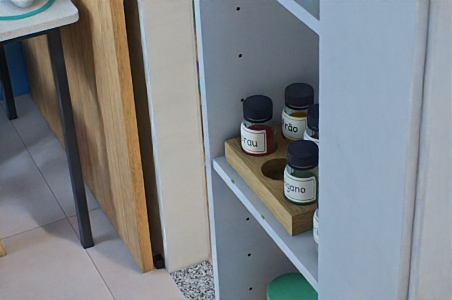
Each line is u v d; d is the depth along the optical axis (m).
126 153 2.620
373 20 0.688
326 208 0.846
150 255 2.813
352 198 0.796
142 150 2.737
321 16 0.756
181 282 2.819
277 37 1.270
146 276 2.846
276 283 1.442
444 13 0.634
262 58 1.276
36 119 3.537
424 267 0.752
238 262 1.438
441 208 0.727
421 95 0.676
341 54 0.744
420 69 0.664
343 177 0.800
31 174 3.271
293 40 1.284
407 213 0.730
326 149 0.814
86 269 2.882
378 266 0.789
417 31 0.646
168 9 2.419
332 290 0.884
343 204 0.814
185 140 2.640
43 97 3.418
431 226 0.732
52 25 2.497
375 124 0.728
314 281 1.126
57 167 3.296
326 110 0.793
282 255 1.471
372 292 0.812
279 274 1.488
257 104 1.246
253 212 1.240
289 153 1.159
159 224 2.795
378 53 0.695
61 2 2.565
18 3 2.524
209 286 2.801
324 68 0.776
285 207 1.182
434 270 0.759
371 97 0.722
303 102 1.259
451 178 0.715
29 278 2.862
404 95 0.680
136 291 2.798
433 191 0.713
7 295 2.808
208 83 1.258
